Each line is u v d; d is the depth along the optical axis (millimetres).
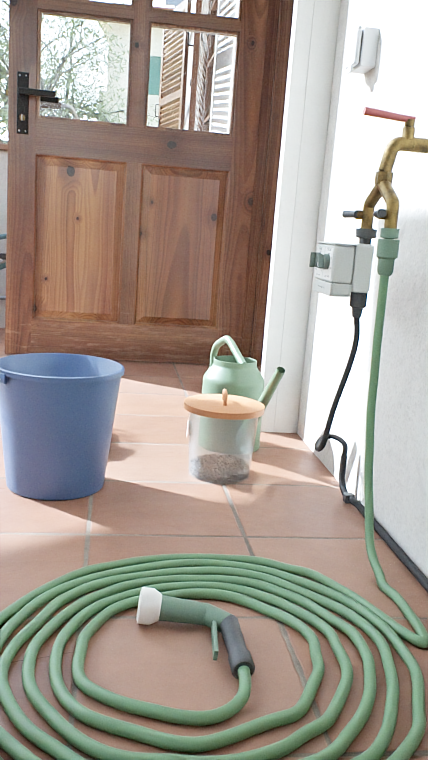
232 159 3031
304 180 2068
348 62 1727
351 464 1720
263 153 3089
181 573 1249
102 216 3014
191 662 1016
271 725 886
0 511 1477
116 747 844
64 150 2942
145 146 2978
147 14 2879
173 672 990
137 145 2973
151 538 1402
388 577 1316
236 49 2951
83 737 833
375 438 1575
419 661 1062
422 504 1332
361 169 1748
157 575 1235
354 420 1713
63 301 3064
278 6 2979
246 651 994
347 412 1765
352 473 1710
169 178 3017
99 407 1536
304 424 2140
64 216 2995
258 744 866
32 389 1477
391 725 895
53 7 2833
